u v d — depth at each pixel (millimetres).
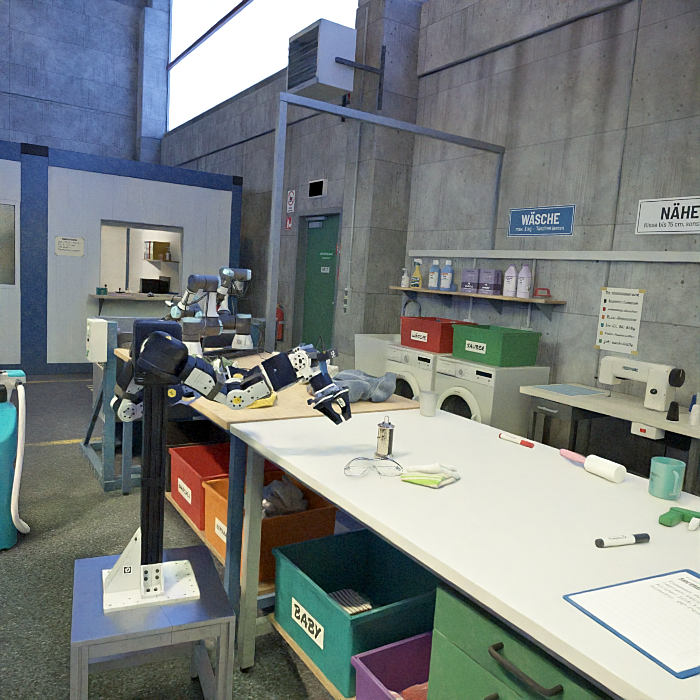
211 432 3766
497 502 1484
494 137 4948
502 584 1079
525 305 4695
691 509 1530
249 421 2116
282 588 2062
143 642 1551
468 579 1092
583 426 4269
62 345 7160
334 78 5220
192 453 3201
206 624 1611
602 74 4117
